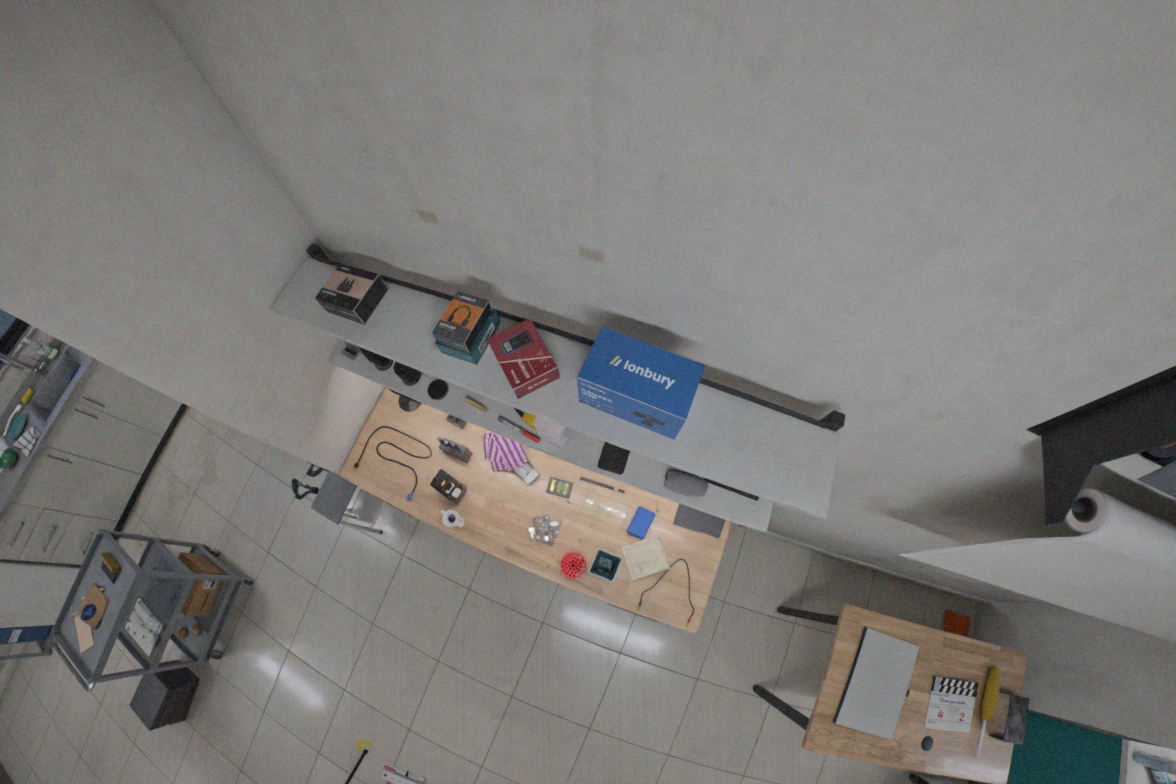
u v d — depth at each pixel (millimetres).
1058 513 490
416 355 883
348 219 904
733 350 826
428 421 1566
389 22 412
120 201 519
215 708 1755
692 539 1382
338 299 877
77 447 1763
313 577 2126
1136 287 303
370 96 539
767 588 2101
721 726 1810
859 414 831
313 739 1741
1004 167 301
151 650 1459
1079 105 218
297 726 1764
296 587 2097
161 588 1598
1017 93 242
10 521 1406
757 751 1740
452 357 879
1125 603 652
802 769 1678
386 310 935
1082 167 254
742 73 357
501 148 573
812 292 597
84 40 357
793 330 695
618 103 445
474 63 447
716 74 369
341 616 2042
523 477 1453
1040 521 863
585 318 940
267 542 2199
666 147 480
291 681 1869
